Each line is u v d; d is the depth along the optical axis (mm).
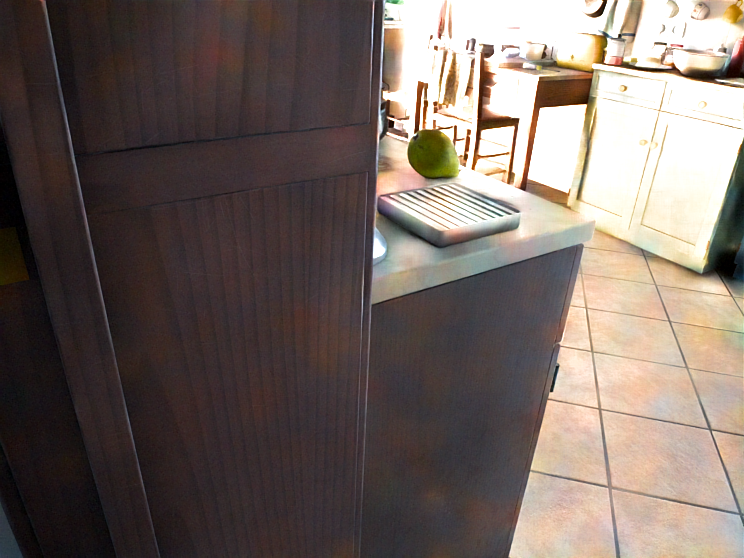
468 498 846
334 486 510
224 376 392
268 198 354
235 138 326
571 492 1465
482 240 651
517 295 697
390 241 638
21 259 288
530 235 670
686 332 2194
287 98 333
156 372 361
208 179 327
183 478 409
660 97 2603
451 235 625
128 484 370
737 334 2194
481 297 659
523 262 676
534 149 3822
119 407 343
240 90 316
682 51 2476
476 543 928
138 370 353
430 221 644
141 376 356
